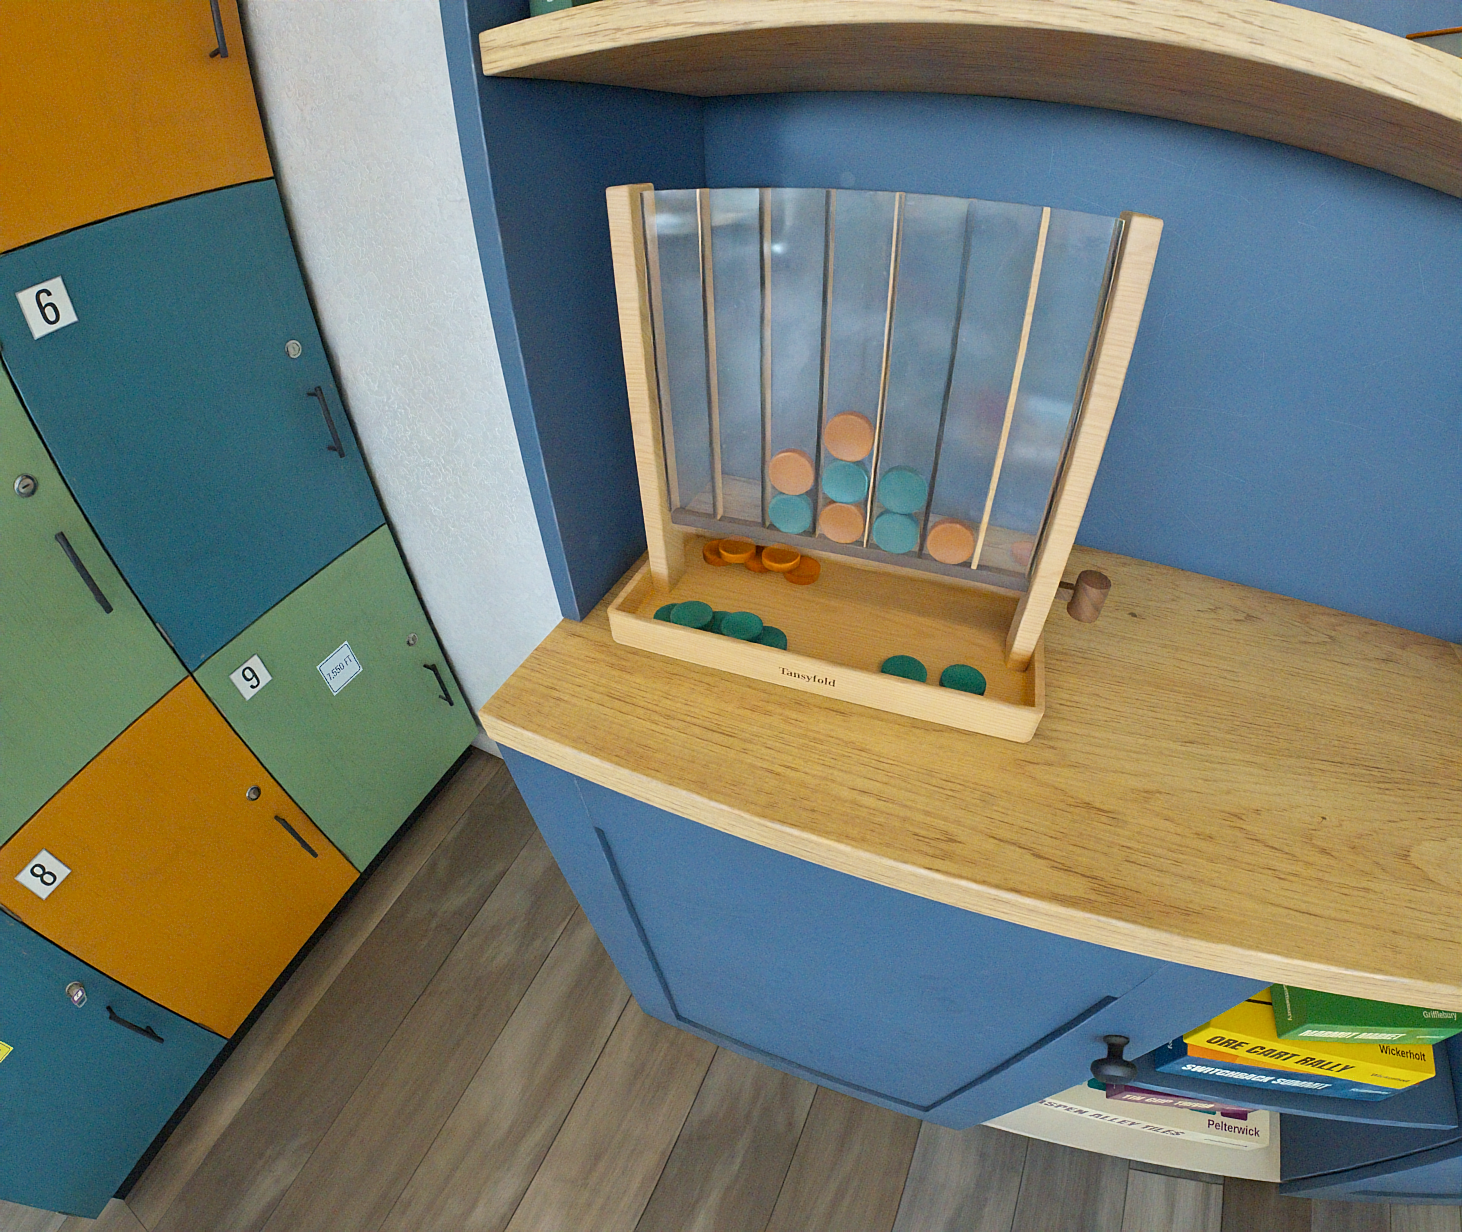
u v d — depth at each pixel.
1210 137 0.307
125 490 0.558
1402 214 0.271
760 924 0.457
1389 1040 0.355
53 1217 0.500
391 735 1.075
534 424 0.360
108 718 0.578
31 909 0.479
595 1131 0.803
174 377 0.581
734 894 0.437
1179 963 0.276
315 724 0.904
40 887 0.492
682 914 0.511
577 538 0.433
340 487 0.864
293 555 0.811
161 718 0.649
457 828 1.246
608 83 0.314
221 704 0.735
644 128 0.369
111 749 0.584
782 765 0.360
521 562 0.915
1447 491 0.351
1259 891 0.271
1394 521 0.387
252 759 0.796
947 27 0.178
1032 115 0.348
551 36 0.218
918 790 0.342
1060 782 0.340
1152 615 0.455
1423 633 0.421
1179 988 0.292
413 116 0.527
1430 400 0.326
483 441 0.788
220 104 0.507
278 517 0.773
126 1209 0.561
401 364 0.759
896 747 0.367
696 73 0.300
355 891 1.104
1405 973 0.217
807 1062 0.740
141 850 0.630
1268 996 0.427
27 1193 0.394
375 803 1.060
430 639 1.129
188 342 0.585
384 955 1.013
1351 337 0.334
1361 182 0.274
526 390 0.346
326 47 0.497
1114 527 0.510
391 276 0.673
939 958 0.384
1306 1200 0.587
